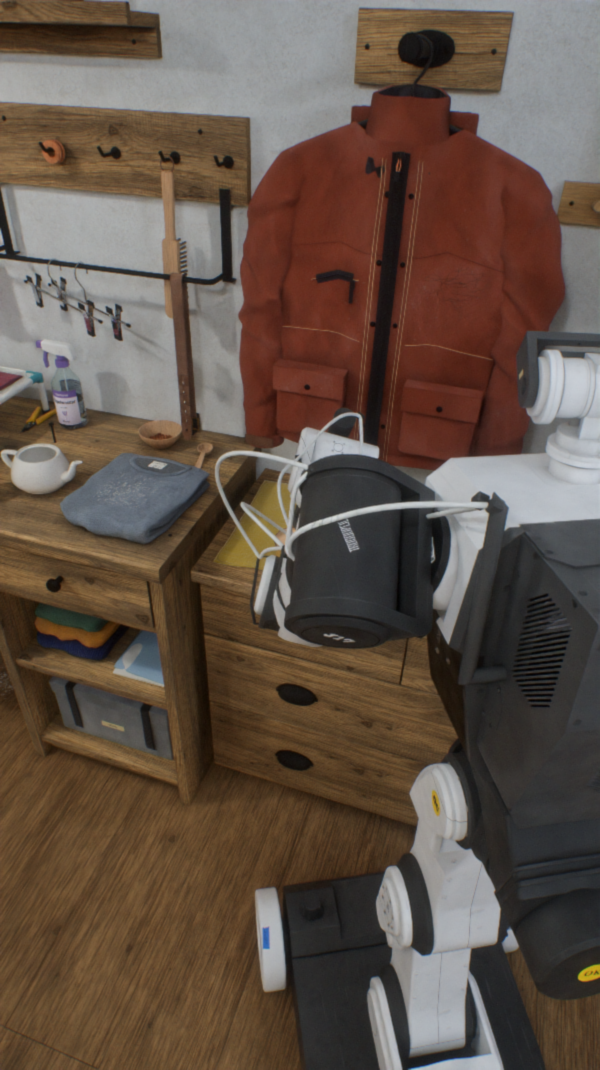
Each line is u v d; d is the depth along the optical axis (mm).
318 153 1157
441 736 1482
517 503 558
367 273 1231
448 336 1250
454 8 1115
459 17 1095
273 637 1470
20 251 1636
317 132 1286
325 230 1216
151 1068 1359
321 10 1174
